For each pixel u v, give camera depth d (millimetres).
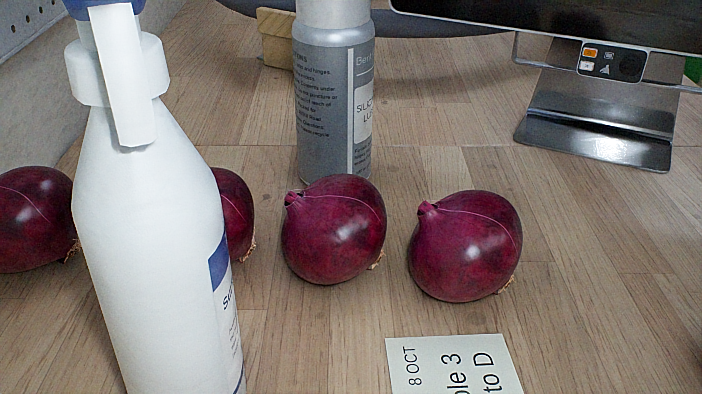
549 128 620
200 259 248
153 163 230
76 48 220
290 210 396
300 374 354
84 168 238
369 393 343
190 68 759
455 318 394
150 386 278
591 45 523
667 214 496
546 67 565
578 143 593
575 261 444
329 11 430
